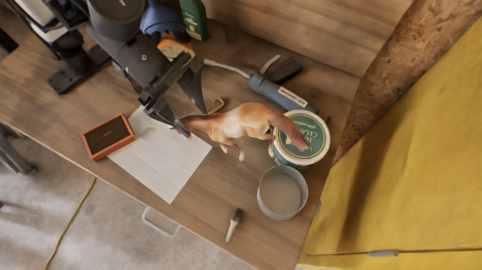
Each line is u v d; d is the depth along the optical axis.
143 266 1.280
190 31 0.746
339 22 0.610
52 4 0.292
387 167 0.606
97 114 0.653
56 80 0.683
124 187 0.574
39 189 1.435
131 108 0.662
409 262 0.378
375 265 0.469
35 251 1.299
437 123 0.468
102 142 0.608
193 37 0.762
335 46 0.671
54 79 0.684
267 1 0.656
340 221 0.779
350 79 0.716
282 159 0.546
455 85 0.463
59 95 0.675
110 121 0.624
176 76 0.334
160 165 0.597
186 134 0.430
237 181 0.585
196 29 0.723
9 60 0.722
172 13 0.774
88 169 0.590
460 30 0.528
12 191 1.427
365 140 0.891
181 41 0.604
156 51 0.345
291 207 0.558
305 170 0.583
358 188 0.747
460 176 0.350
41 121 0.641
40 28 0.519
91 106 0.662
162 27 0.751
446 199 0.358
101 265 1.278
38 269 1.265
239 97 0.683
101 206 1.402
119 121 0.628
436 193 0.385
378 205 0.566
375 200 0.593
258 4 0.677
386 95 0.763
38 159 1.511
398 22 0.546
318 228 1.010
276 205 0.560
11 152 1.297
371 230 0.547
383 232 0.492
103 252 1.304
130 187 0.574
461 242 0.301
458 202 0.333
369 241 0.534
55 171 1.481
